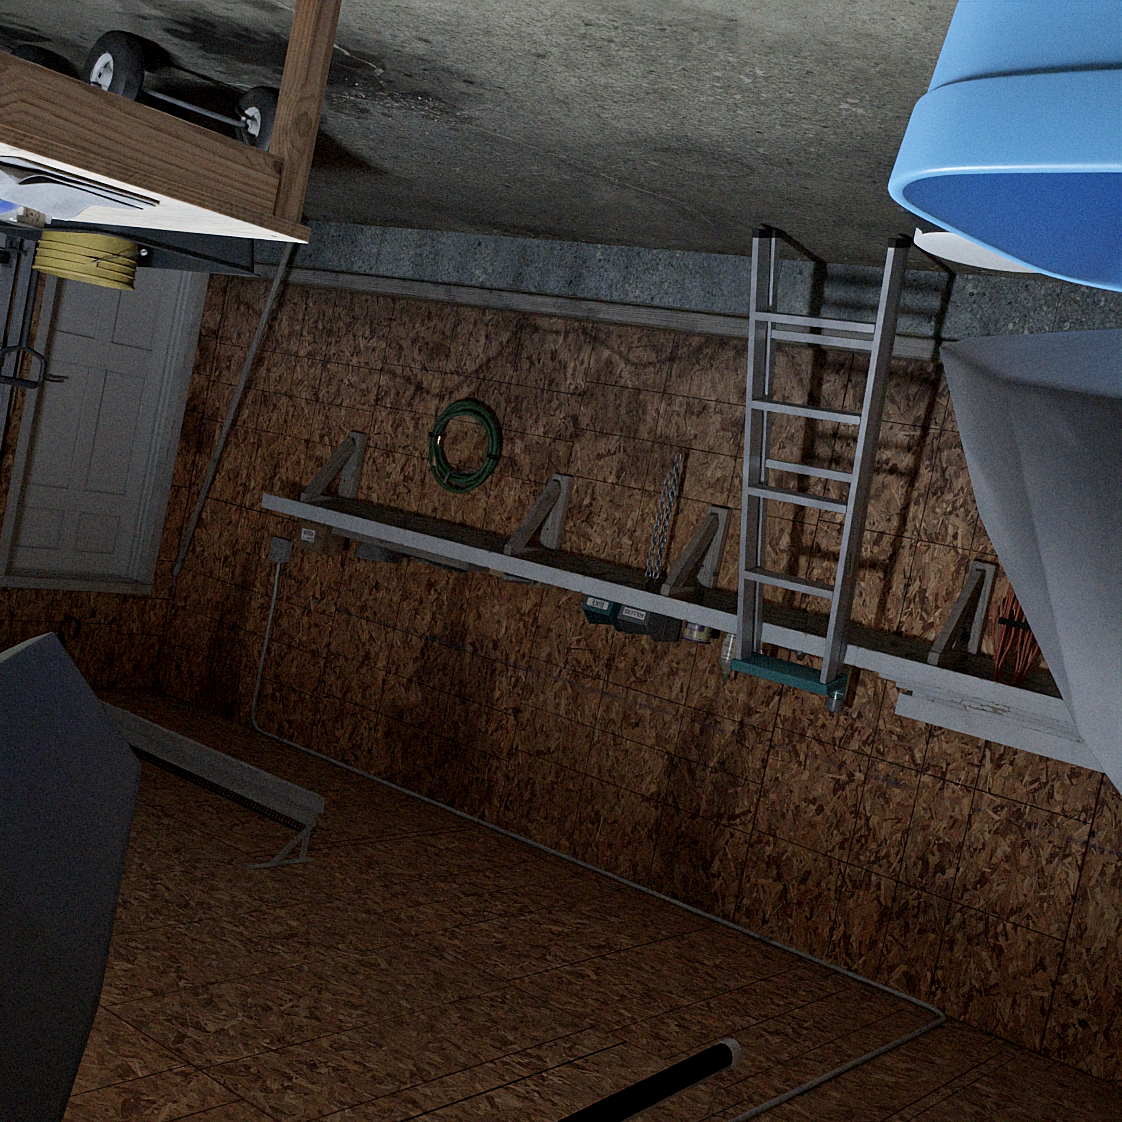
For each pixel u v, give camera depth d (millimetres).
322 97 1732
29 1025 66
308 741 7035
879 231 4609
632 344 6038
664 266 5823
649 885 5804
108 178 1521
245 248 4215
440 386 6675
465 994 4358
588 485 6124
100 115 1514
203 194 1616
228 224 1715
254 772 5498
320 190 6081
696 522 5789
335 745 6923
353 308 7055
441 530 6554
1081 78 143
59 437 7215
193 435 7662
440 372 6681
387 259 6772
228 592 7465
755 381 4938
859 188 4066
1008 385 54
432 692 6574
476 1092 3716
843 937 5287
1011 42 150
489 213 5798
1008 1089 4466
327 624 7012
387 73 3828
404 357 6826
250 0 3389
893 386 5319
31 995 67
